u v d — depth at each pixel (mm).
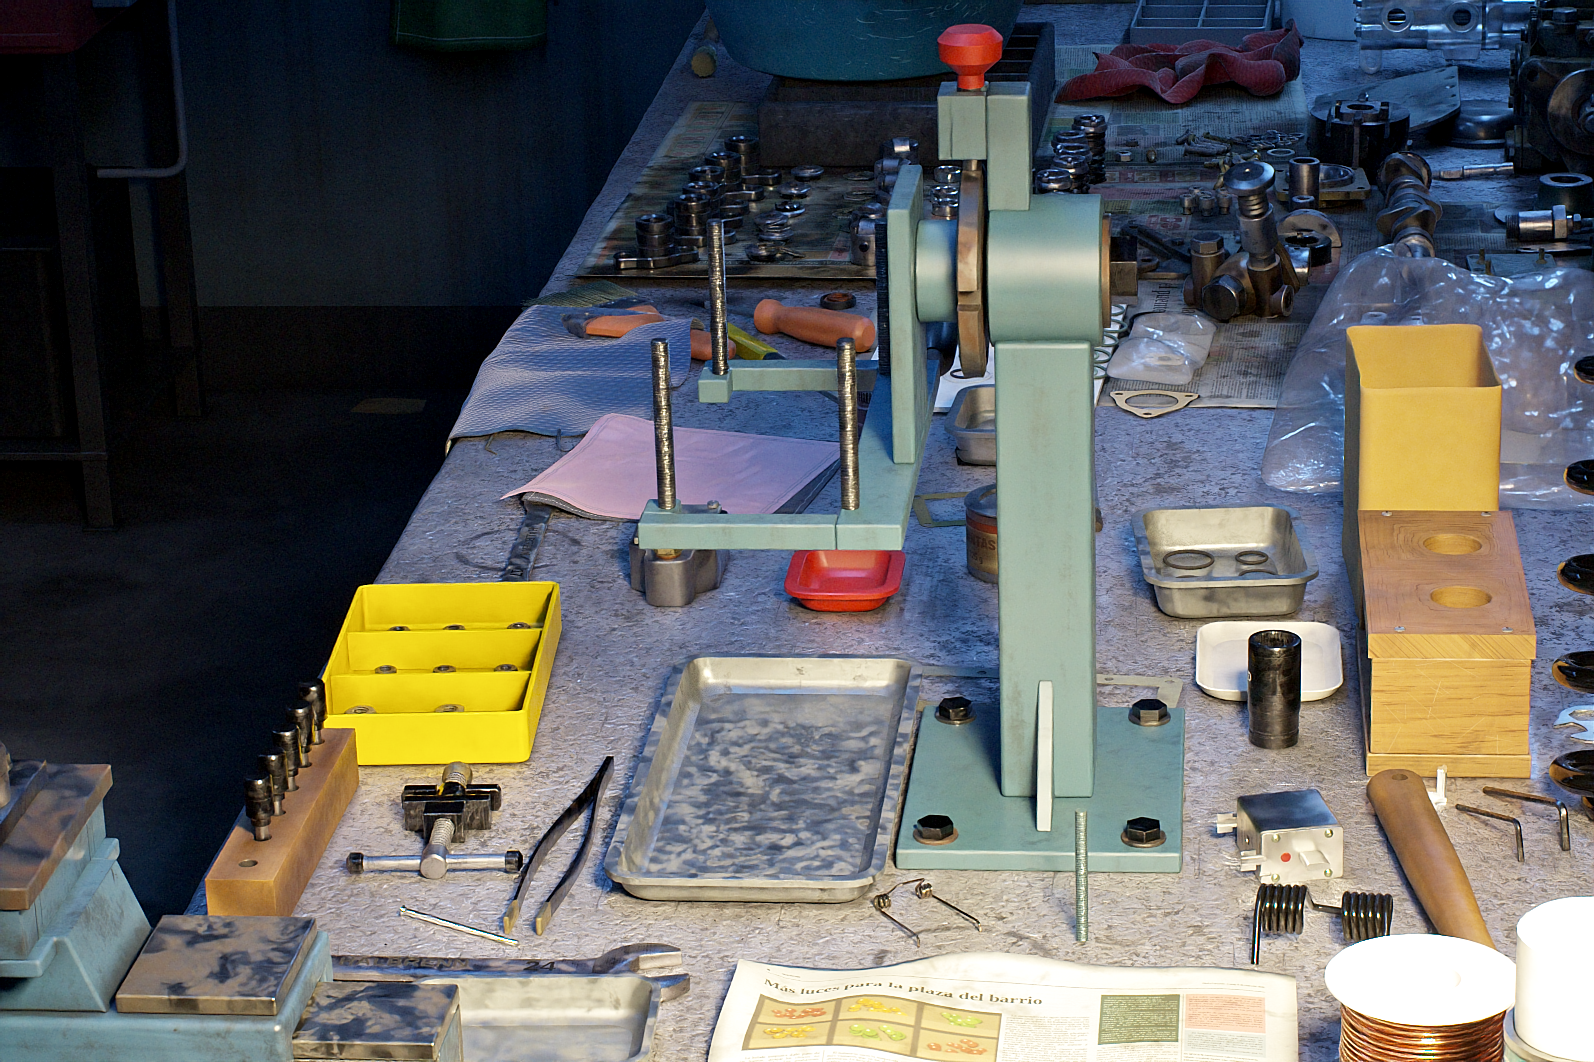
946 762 2161
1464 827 2085
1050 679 2085
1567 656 2081
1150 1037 1861
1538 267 3053
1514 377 2794
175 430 5692
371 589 2398
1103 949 1962
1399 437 2324
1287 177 3262
